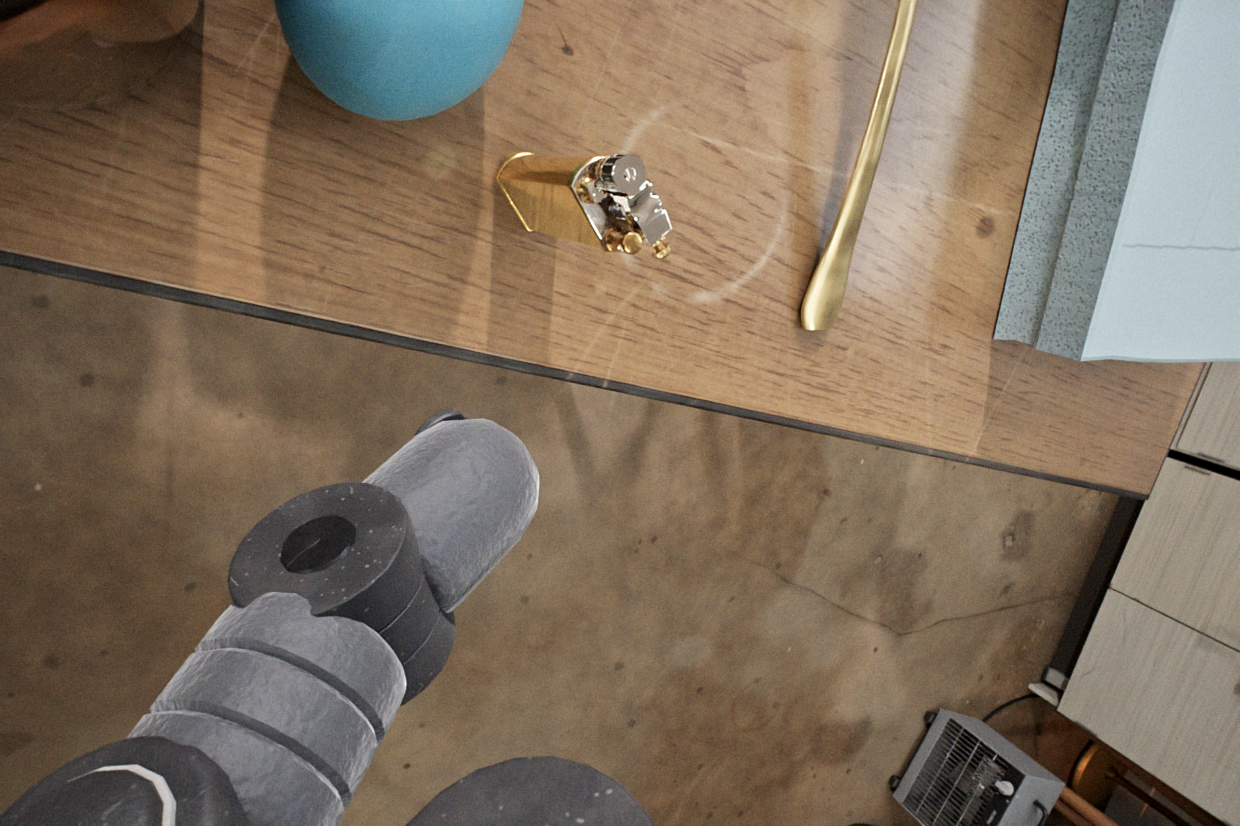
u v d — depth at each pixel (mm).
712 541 1316
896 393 369
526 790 64
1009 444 416
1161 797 2141
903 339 361
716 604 1361
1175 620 1628
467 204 258
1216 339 385
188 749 86
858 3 301
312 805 91
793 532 1393
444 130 248
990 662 1780
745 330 321
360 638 101
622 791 63
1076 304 348
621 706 1332
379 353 988
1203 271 364
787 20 290
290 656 96
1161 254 347
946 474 1529
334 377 972
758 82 292
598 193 201
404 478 117
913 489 1500
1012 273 375
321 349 956
